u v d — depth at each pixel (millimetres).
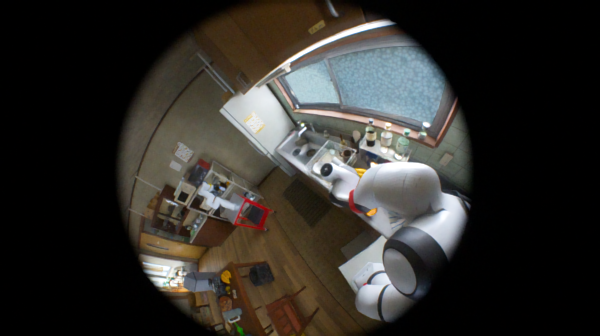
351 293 753
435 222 68
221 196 1651
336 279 934
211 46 390
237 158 1960
